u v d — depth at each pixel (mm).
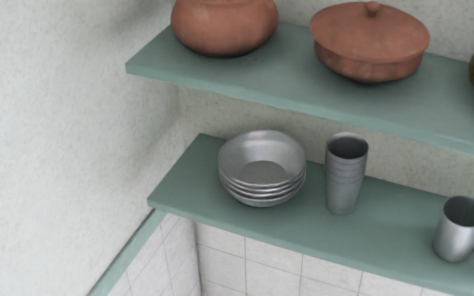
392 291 1337
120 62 1005
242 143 1131
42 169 870
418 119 791
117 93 1022
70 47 860
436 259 976
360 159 978
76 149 946
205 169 1177
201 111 1253
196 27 866
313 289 1450
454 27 905
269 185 1011
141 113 1121
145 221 1232
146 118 1145
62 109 883
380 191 1116
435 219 1052
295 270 1432
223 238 1470
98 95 968
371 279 1341
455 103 822
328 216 1068
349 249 1004
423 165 1099
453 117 795
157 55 938
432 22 917
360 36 791
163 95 1187
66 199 951
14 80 759
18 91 773
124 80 1033
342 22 821
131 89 1064
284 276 1465
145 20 1045
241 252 1475
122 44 996
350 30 803
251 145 1137
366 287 1365
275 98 844
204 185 1140
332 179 1015
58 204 932
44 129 852
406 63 805
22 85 778
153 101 1154
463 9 878
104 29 932
